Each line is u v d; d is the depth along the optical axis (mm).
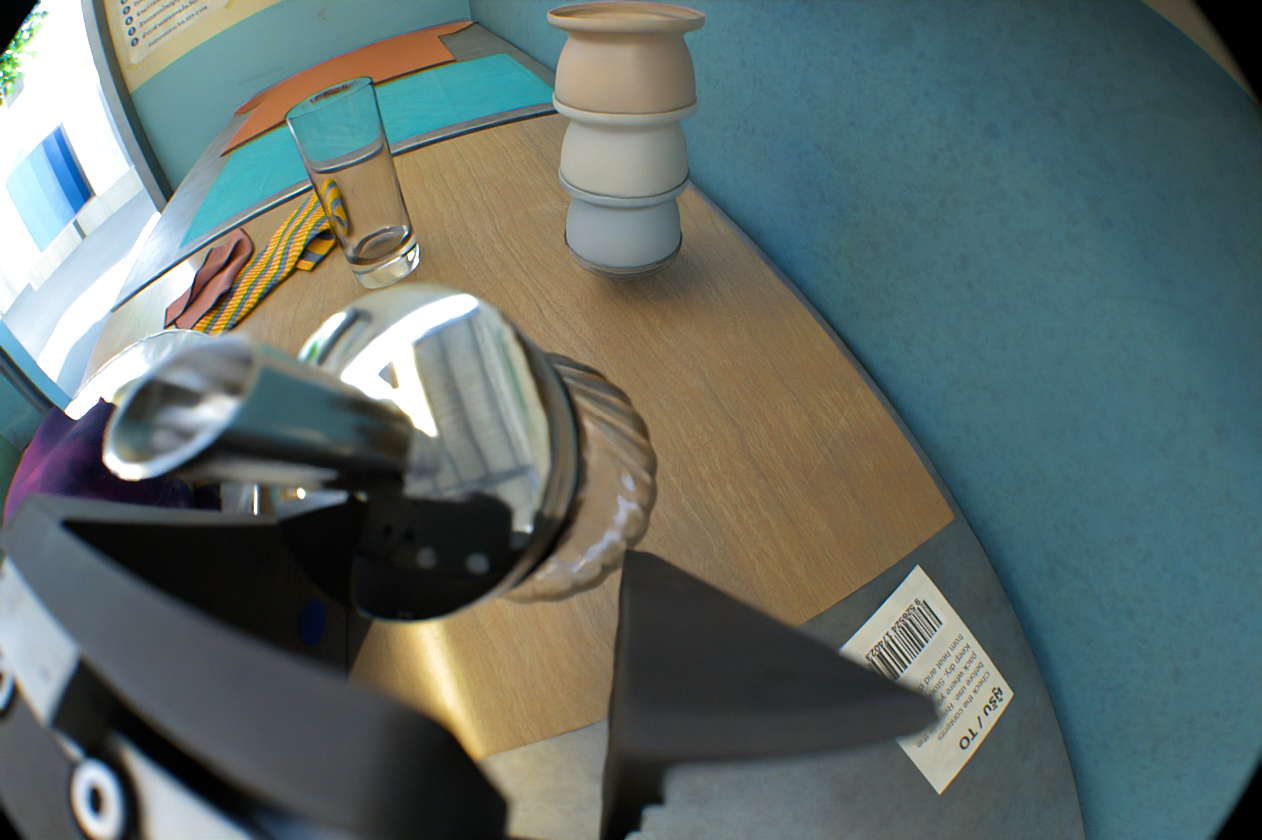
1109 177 93
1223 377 63
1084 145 97
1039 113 111
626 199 228
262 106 744
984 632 197
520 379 58
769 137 304
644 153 210
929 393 262
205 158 610
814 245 317
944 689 183
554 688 193
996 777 150
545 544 65
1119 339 120
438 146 452
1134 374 116
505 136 456
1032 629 204
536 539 58
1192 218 57
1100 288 123
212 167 561
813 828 154
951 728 171
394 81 655
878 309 282
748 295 317
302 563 58
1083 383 148
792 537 229
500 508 56
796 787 167
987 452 227
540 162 417
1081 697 155
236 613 53
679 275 326
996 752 158
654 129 204
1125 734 109
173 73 647
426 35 914
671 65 171
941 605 208
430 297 61
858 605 212
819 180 280
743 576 220
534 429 57
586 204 252
